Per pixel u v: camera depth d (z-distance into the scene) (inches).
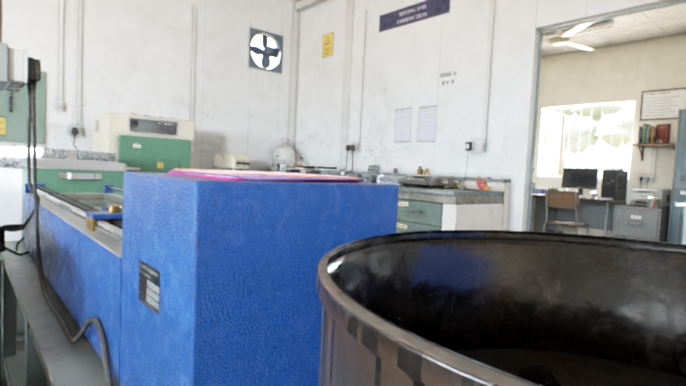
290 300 21.07
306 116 213.11
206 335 18.47
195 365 18.25
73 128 157.13
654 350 24.01
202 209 17.97
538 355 25.39
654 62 217.47
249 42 201.15
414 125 162.32
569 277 25.55
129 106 171.05
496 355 25.13
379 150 175.91
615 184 212.49
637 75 222.95
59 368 29.87
